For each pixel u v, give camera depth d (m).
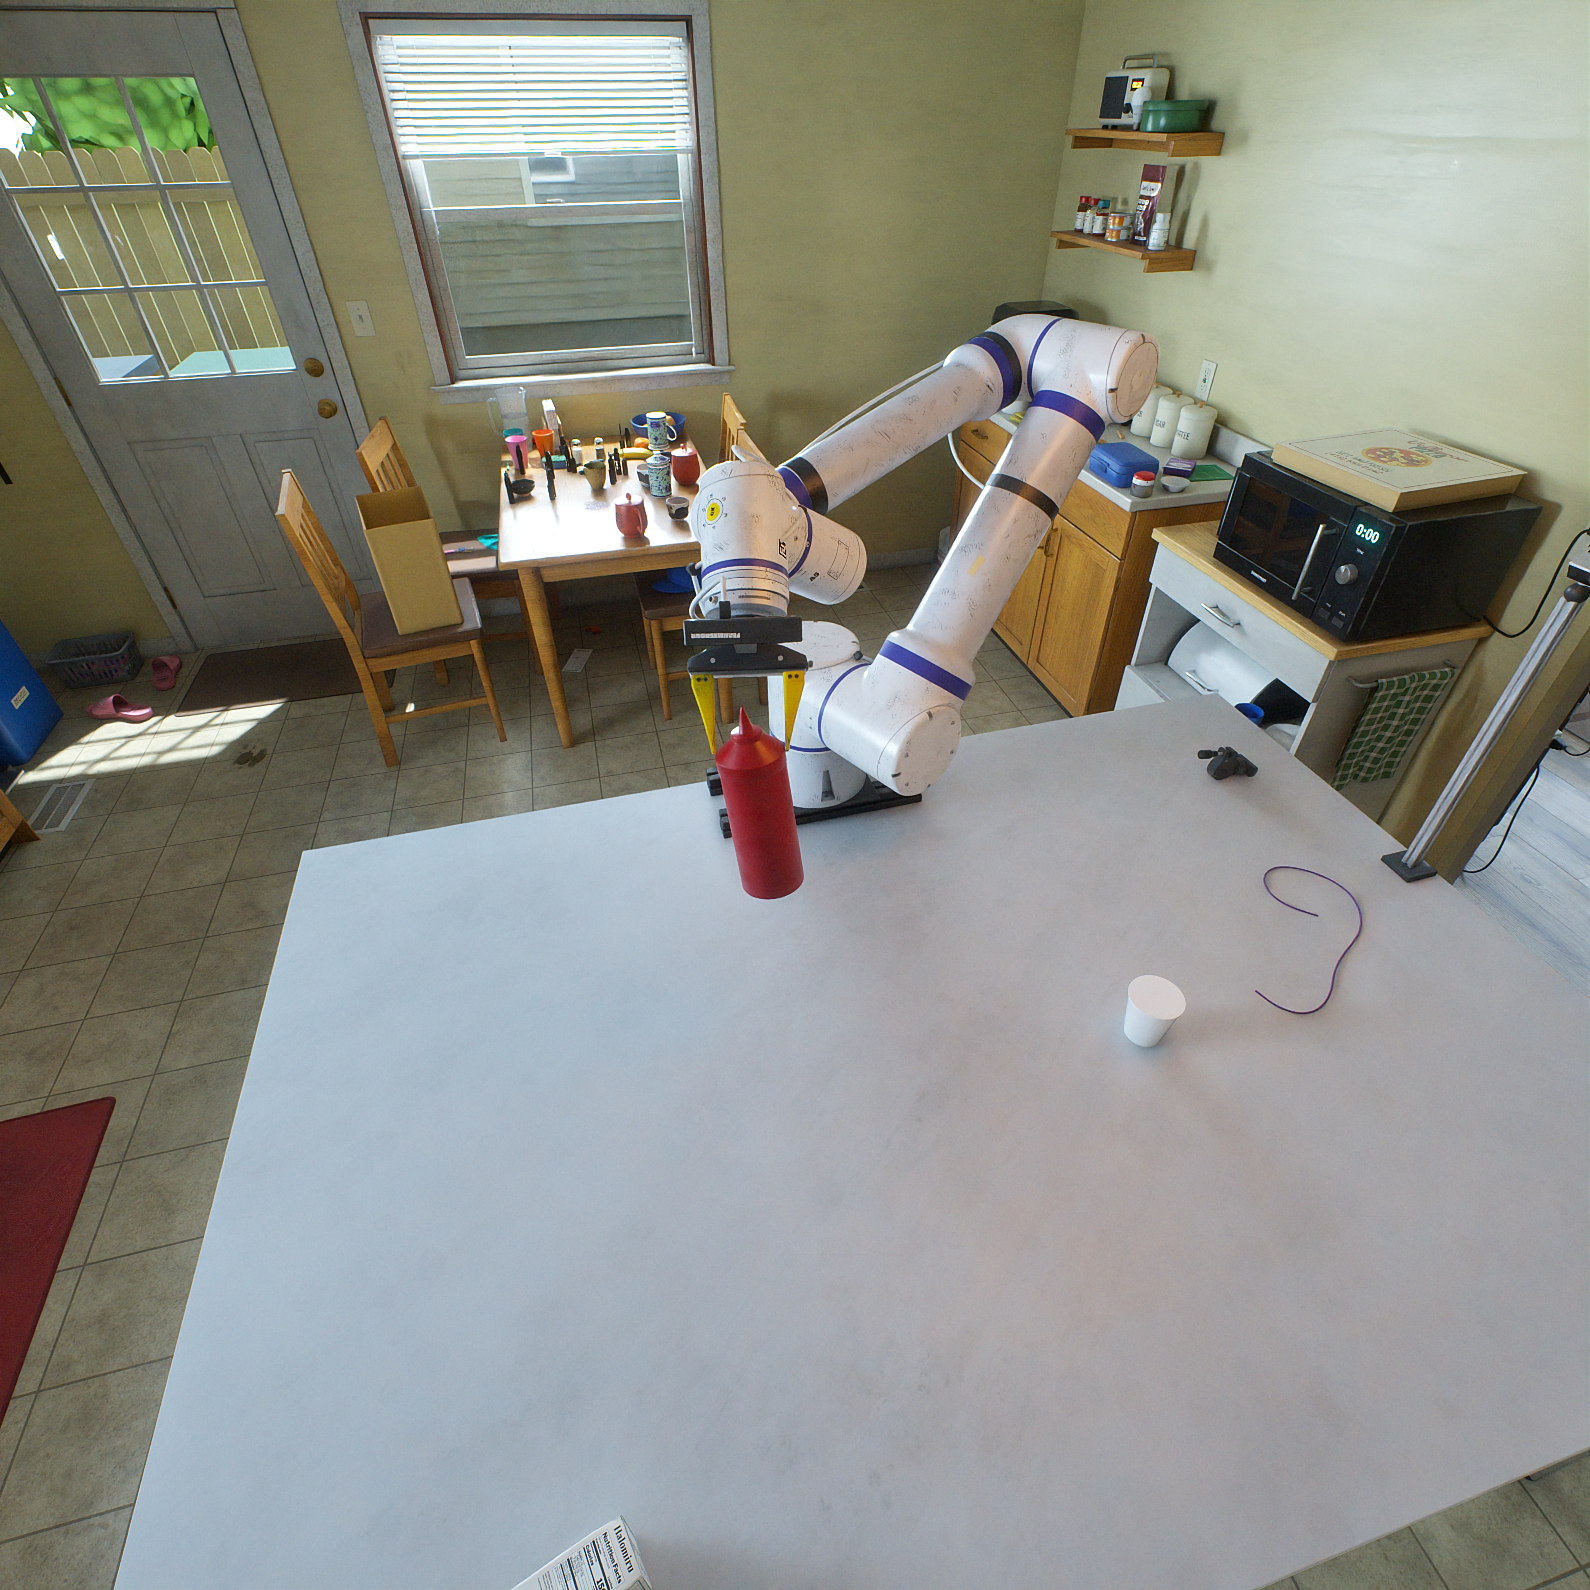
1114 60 2.991
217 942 2.413
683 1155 1.084
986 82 3.157
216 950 2.390
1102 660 2.872
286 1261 0.988
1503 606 2.015
